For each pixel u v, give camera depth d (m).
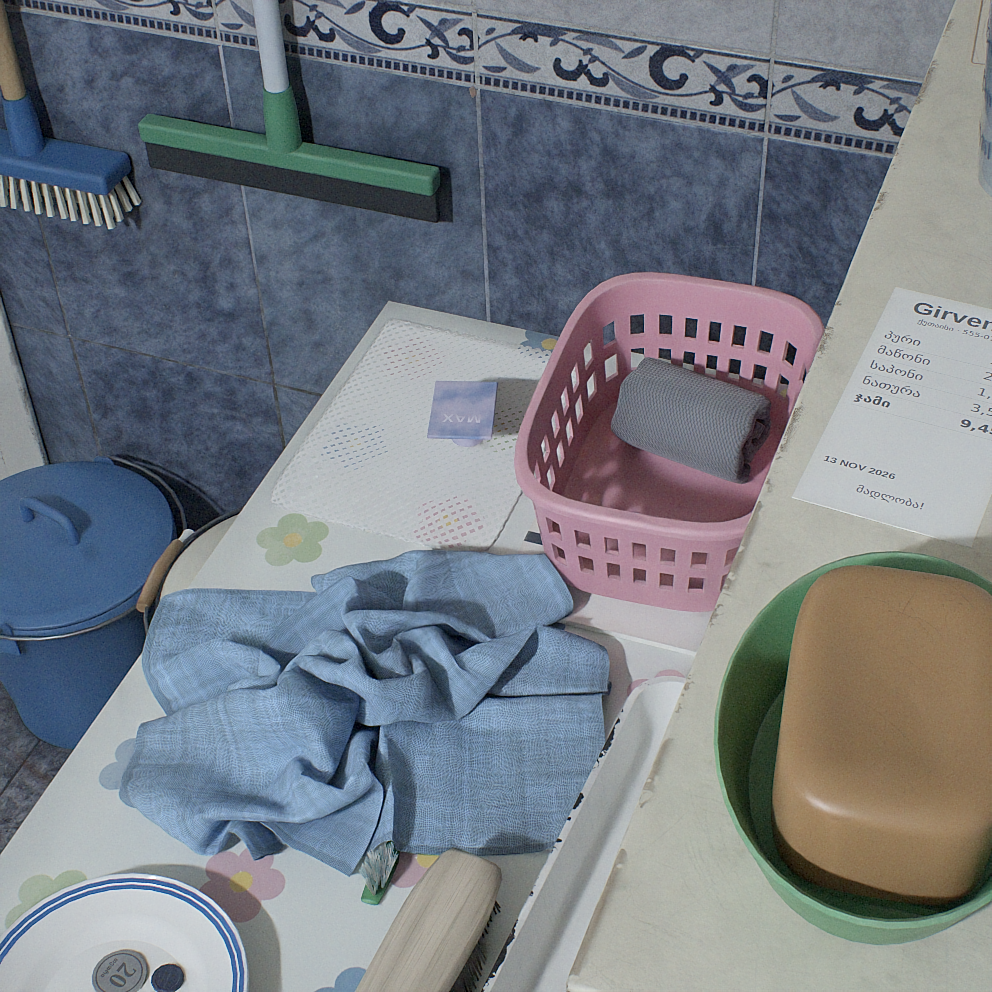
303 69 1.538
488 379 1.086
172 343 1.846
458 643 0.907
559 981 0.774
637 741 0.861
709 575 0.894
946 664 0.434
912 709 0.424
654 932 0.430
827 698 0.426
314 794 0.815
